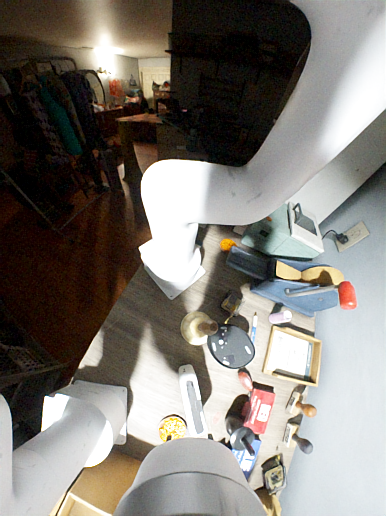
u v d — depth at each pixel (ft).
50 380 2.133
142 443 0.575
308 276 0.928
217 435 0.652
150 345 0.917
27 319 2.850
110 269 4.093
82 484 0.252
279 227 1.163
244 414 0.692
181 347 0.941
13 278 3.285
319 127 0.180
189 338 0.943
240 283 1.260
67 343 2.857
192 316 1.009
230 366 0.730
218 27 2.221
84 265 4.012
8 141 4.771
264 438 0.645
